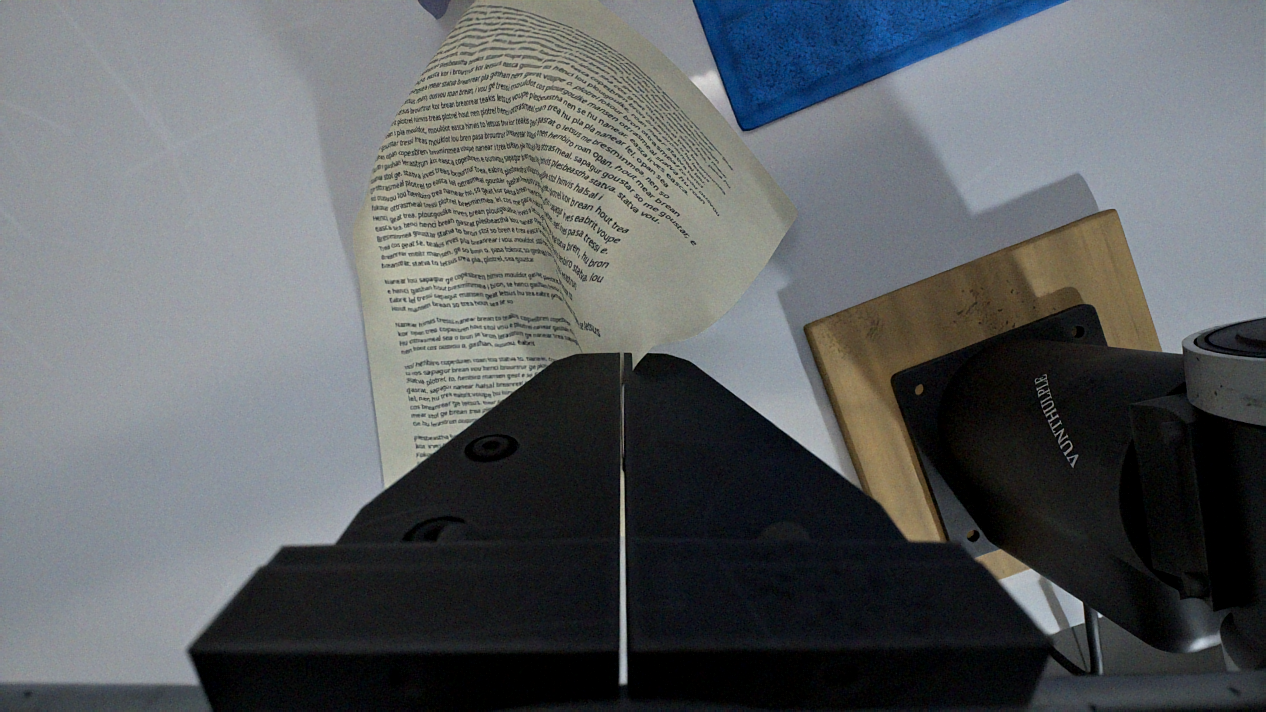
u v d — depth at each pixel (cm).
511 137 18.1
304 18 23.4
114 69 24.0
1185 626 14.5
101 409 25.3
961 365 22.1
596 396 9.9
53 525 25.9
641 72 19.0
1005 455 18.2
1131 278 22.0
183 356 24.9
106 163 24.3
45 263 24.8
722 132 20.8
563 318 21.6
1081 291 22.1
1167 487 13.1
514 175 19.1
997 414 18.8
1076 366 17.0
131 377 25.1
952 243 23.0
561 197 15.0
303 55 23.6
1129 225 22.7
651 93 18.2
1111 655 104.2
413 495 7.0
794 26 22.2
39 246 24.8
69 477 25.6
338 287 24.3
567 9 20.9
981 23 21.9
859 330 22.6
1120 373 15.4
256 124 23.9
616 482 7.2
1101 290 22.1
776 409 23.9
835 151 22.9
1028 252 22.1
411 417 24.6
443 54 20.3
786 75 22.4
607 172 14.6
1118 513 13.9
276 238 24.3
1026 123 22.5
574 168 14.9
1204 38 21.9
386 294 23.5
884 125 22.8
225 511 25.4
